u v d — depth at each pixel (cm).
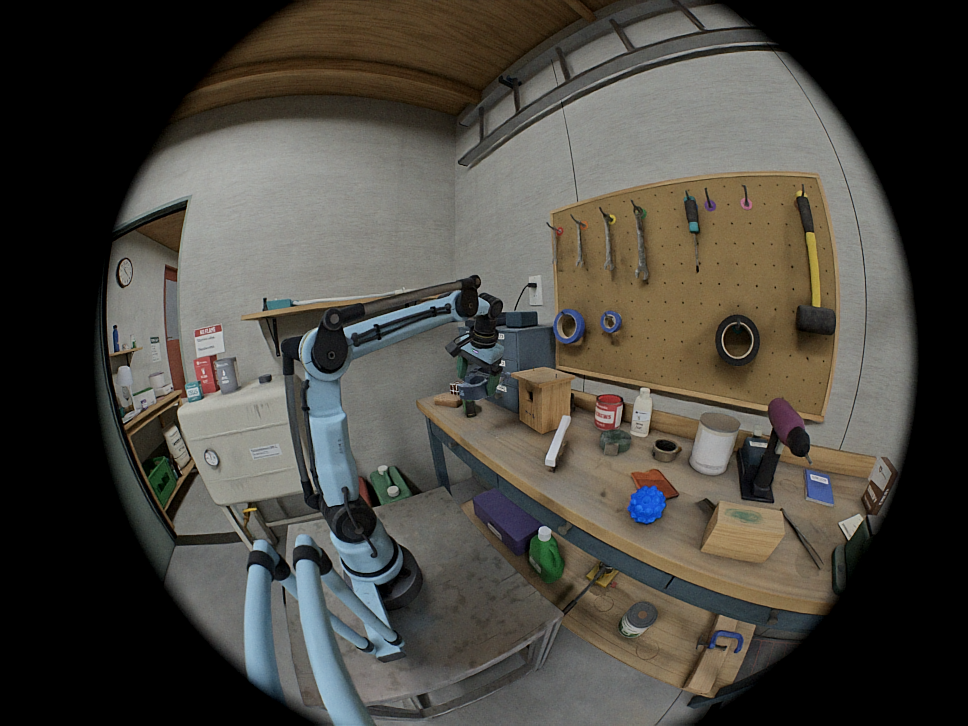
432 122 115.1
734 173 32.0
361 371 119.2
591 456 56.9
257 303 78.1
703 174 40.4
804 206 18.2
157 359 69.9
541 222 89.8
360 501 28.4
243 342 75.0
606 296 72.4
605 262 66.0
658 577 27.0
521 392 78.2
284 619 33.8
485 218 117.1
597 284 74.1
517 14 36.9
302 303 80.9
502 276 113.8
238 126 36.2
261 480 59.5
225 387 55.0
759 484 27.1
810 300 25.1
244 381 76.4
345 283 107.7
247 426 57.2
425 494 61.9
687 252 49.7
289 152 67.5
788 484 25.0
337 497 25.5
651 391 66.9
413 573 32.2
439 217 134.6
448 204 136.6
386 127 98.3
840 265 16.1
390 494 103.1
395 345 130.2
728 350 45.4
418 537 45.8
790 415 21.8
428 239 133.0
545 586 68.1
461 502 145.8
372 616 13.6
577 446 62.3
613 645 36.8
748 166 29.1
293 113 57.6
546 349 89.1
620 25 27.9
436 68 72.9
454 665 16.6
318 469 24.9
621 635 39.9
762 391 38.2
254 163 55.6
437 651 18.9
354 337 28.0
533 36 52.2
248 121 39.4
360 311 25.9
